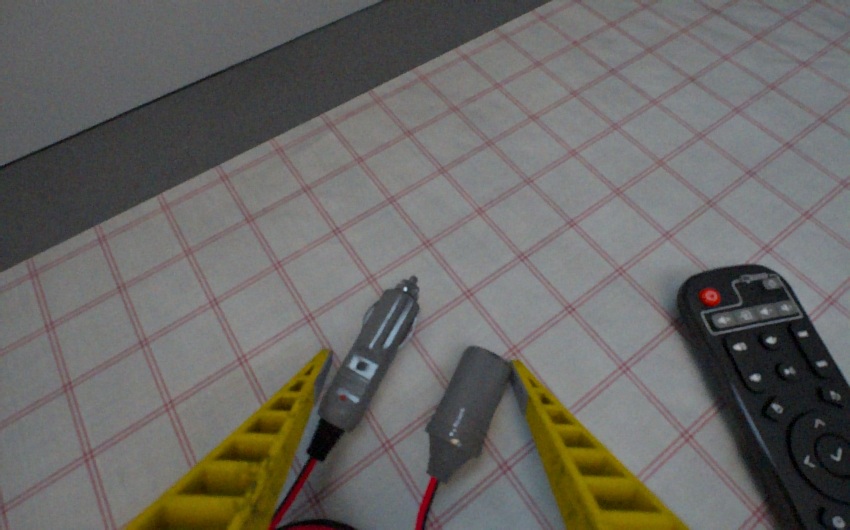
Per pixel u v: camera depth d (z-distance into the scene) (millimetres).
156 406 197
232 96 290
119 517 177
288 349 208
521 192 248
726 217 238
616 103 280
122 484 182
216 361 206
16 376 204
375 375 185
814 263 224
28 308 220
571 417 149
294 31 312
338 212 244
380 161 261
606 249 230
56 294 224
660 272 224
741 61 296
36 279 228
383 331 189
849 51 299
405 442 188
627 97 282
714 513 174
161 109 286
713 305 193
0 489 182
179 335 212
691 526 172
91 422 194
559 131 270
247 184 255
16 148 262
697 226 236
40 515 177
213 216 244
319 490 180
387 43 313
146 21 254
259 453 125
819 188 246
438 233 237
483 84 290
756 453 170
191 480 107
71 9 230
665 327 210
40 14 224
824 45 302
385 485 180
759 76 289
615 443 186
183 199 250
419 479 181
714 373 186
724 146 262
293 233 238
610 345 206
